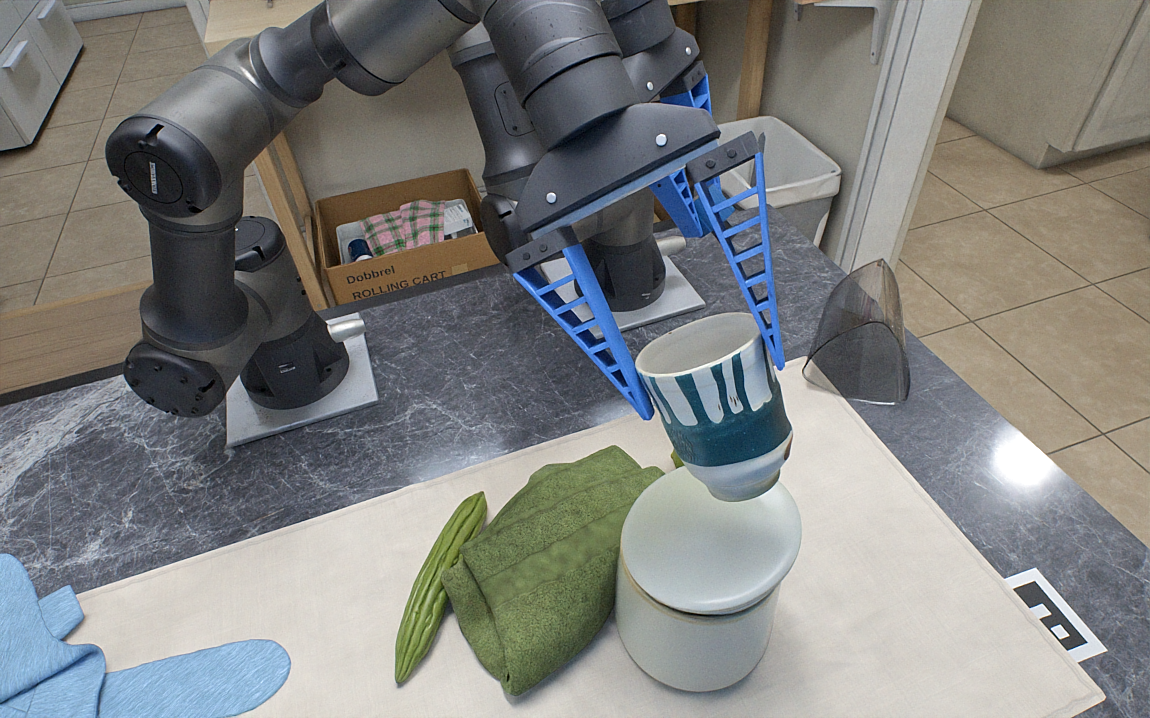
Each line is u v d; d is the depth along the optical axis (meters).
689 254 1.034
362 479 0.764
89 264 2.477
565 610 0.581
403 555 0.693
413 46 0.408
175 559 0.702
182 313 0.607
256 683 0.605
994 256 2.259
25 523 0.743
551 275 0.998
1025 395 1.825
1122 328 1.989
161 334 0.612
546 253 0.400
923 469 0.738
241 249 0.719
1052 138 2.540
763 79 2.099
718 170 0.363
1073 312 2.048
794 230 1.066
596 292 0.413
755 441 0.399
